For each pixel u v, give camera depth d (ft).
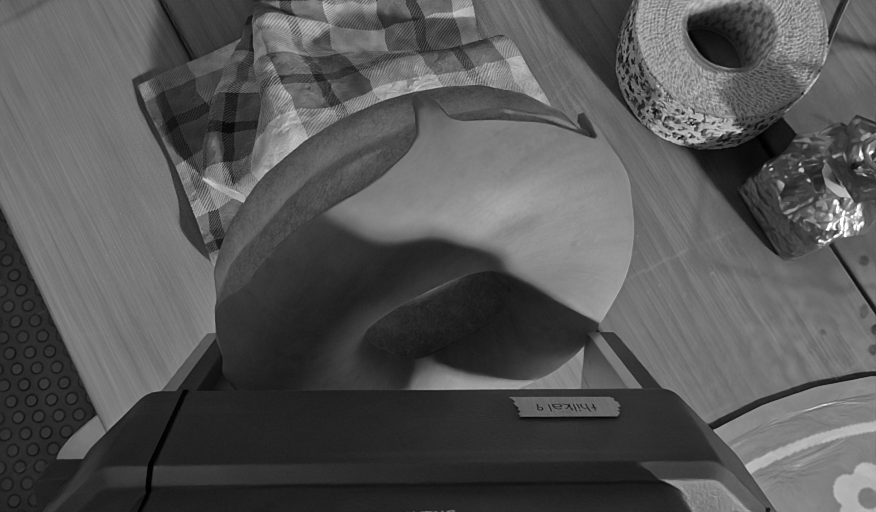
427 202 0.474
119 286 1.284
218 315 0.515
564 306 0.614
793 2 1.235
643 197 1.313
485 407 0.418
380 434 0.391
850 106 1.343
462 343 0.628
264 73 1.174
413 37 1.348
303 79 1.180
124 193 1.314
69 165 1.323
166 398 0.422
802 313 1.277
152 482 0.360
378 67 1.210
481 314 0.640
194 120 1.300
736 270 1.290
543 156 0.501
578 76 1.354
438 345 0.639
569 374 1.258
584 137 0.529
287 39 1.253
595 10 1.377
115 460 0.367
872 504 1.210
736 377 1.258
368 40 1.344
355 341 0.540
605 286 0.608
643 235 1.301
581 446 0.384
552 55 1.361
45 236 1.300
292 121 1.128
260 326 0.498
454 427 0.399
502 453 0.377
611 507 0.352
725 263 1.293
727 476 0.375
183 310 1.277
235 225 0.526
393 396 0.428
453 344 0.630
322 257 0.473
